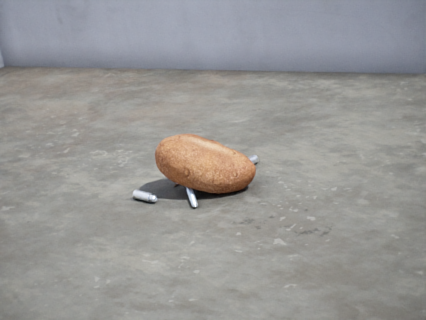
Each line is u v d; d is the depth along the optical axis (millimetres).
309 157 1188
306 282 894
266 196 1095
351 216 1012
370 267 903
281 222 1025
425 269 883
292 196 1084
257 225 1027
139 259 993
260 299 878
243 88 1504
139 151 1303
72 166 1287
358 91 1403
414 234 952
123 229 1070
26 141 1418
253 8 1541
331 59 1506
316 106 1368
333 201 1055
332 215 1022
